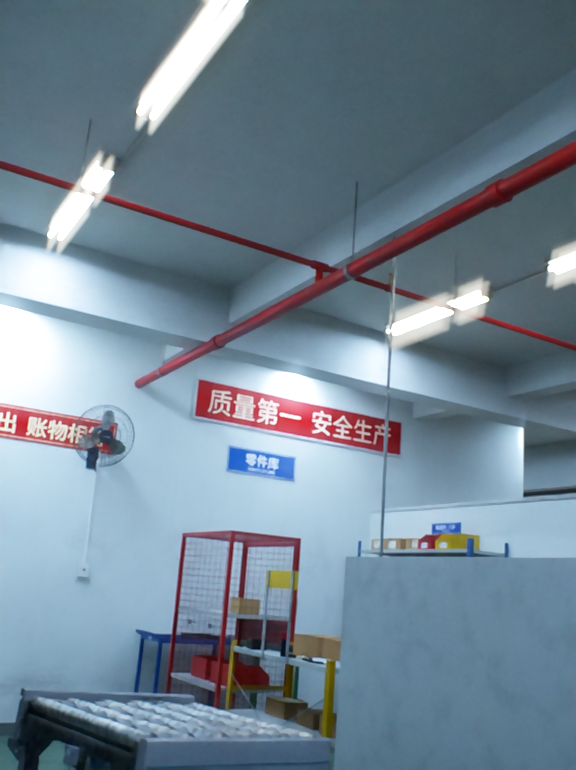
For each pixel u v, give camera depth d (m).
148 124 4.116
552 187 4.446
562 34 3.256
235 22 3.273
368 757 3.791
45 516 6.691
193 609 5.881
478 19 3.210
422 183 4.304
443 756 3.367
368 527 8.409
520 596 3.174
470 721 3.274
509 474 9.650
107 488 7.015
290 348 6.542
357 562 4.180
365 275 5.877
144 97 3.834
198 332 6.123
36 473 6.718
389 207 4.546
